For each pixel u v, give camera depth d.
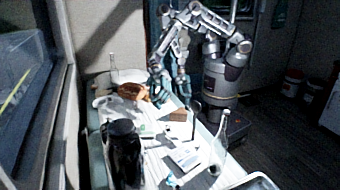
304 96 2.585
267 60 2.826
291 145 1.973
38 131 0.442
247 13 2.264
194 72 2.381
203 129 1.015
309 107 2.540
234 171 0.766
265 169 1.701
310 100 2.499
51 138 0.527
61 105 0.676
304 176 1.596
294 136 2.104
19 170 0.333
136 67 1.933
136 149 0.545
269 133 2.167
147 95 1.272
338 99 1.876
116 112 1.155
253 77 2.875
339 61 1.839
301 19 2.666
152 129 0.965
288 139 2.062
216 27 1.285
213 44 1.607
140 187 0.617
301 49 2.781
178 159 0.788
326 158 1.766
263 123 2.343
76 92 1.285
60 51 0.992
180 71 1.590
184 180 0.728
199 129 1.015
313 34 2.542
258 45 2.603
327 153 1.828
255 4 2.217
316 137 2.069
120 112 1.155
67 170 0.622
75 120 1.020
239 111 2.594
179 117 1.047
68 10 1.456
